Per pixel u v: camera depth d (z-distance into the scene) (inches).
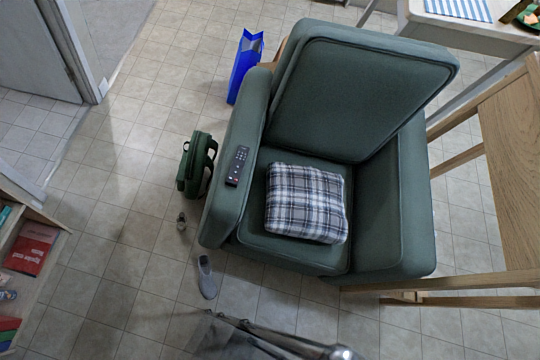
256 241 33.57
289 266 40.49
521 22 31.49
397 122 29.58
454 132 62.57
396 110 28.35
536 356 44.32
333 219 30.53
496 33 31.47
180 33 73.81
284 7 79.62
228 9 78.55
